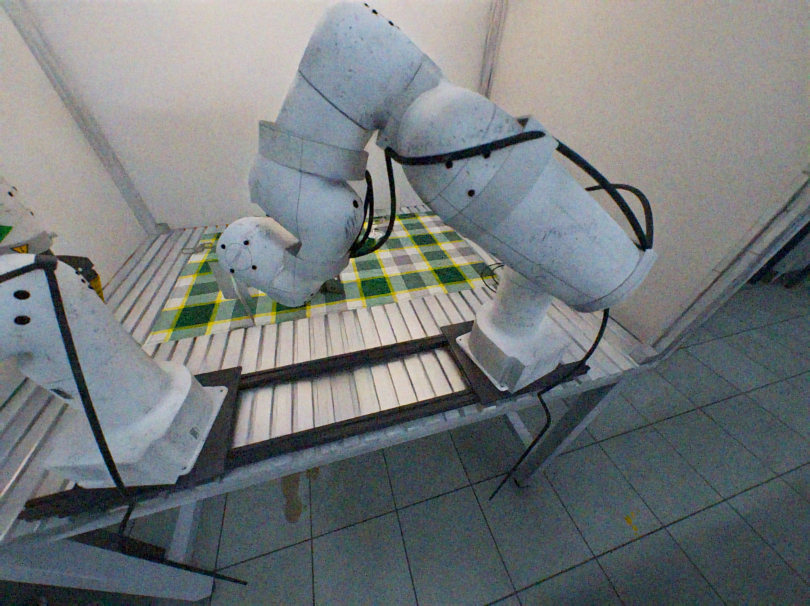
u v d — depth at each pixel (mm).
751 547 938
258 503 1018
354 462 1126
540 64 706
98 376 284
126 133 761
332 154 250
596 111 590
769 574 889
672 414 1295
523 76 766
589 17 572
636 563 905
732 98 400
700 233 460
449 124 172
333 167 257
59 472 312
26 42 605
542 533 961
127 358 306
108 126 743
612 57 543
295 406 475
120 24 642
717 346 1615
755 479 1094
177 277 740
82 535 622
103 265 711
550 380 475
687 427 1249
